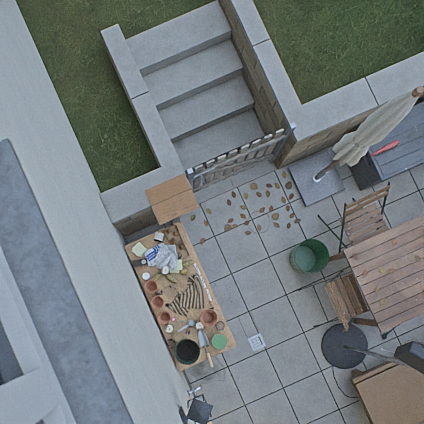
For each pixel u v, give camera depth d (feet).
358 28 14.760
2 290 4.212
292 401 16.280
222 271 16.502
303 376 16.319
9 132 5.448
